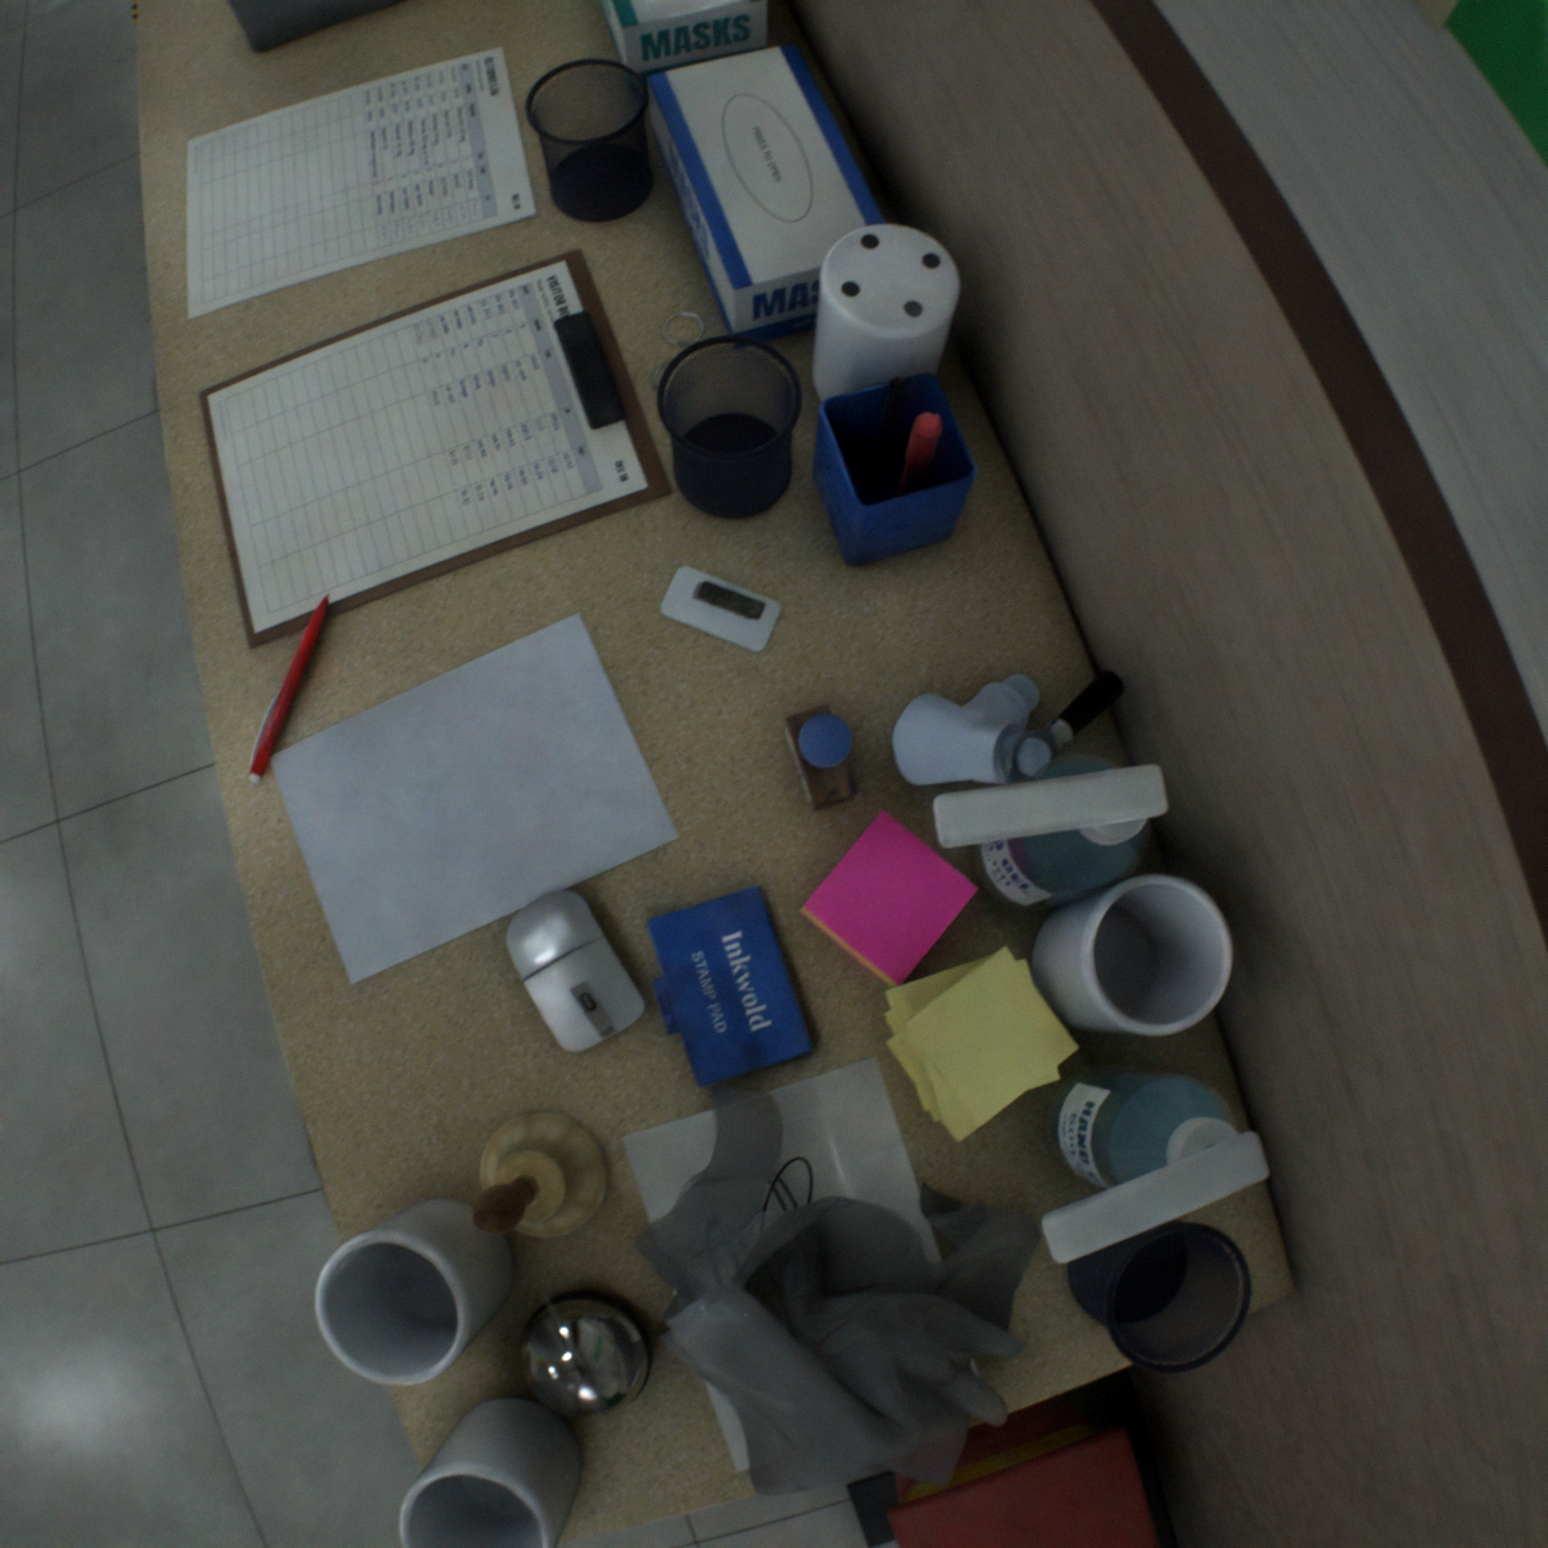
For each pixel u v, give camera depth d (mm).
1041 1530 992
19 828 1496
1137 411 587
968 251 737
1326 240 377
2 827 1496
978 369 803
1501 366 313
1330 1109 595
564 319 807
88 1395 1338
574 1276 693
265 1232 1392
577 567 782
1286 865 580
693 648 771
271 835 747
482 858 744
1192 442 541
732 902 724
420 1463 666
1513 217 280
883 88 767
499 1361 681
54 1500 1302
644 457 795
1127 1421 1318
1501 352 310
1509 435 321
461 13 890
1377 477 403
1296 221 390
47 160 1738
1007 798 516
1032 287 660
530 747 758
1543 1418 414
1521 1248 422
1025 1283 691
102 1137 1412
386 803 751
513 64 875
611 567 782
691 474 743
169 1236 1388
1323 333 403
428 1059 719
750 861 744
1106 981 718
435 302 822
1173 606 626
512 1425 623
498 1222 552
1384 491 401
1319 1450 704
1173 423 553
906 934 695
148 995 1452
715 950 719
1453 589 378
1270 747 562
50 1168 1402
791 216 748
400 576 778
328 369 810
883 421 696
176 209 851
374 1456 1333
